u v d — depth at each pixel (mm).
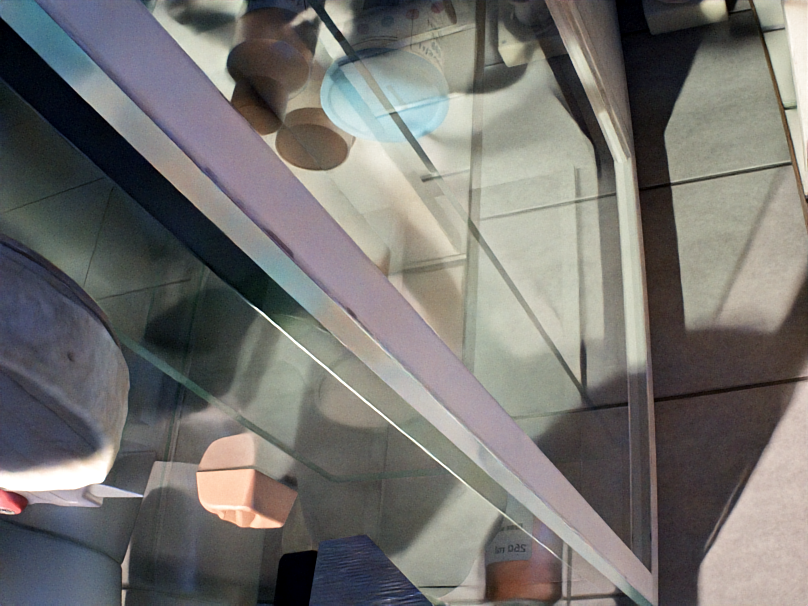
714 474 602
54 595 432
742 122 737
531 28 569
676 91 786
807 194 652
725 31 796
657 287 698
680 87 786
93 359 192
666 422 639
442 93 553
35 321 175
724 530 579
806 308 630
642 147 772
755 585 549
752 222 687
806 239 657
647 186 749
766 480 582
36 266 182
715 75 775
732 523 578
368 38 545
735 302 660
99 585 458
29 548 441
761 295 653
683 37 814
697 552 580
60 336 182
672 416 639
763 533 564
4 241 175
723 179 718
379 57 528
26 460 234
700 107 765
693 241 703
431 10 577
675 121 770
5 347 168
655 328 681
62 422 201
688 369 652
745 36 782
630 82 815
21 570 432
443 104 562
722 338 651
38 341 175
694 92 776
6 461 237
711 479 602
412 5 566
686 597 567
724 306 663
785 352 622
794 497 566
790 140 680
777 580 543
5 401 192
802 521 555
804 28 504
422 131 587
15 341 170
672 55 809
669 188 738
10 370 171
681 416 636
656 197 740
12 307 171
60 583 438
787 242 664
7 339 168
